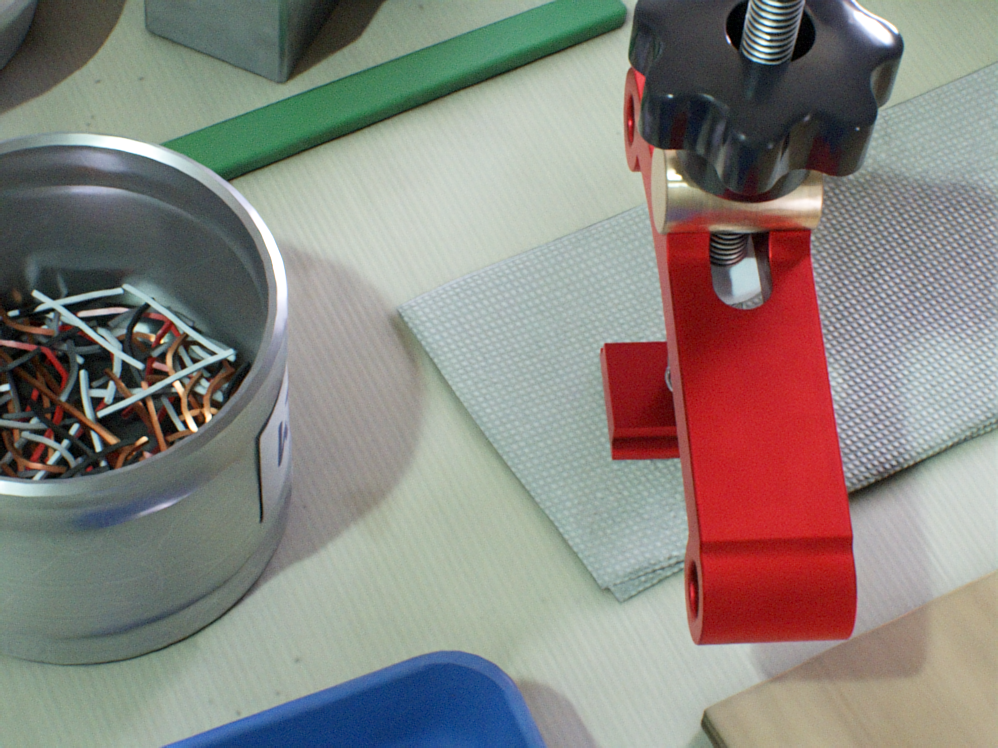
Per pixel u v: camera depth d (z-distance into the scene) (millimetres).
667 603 409
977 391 437
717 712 391
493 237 454
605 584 408
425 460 423
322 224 453
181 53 477
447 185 461
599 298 445
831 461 360
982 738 391
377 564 410
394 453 424
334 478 420
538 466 421
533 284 446
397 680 365
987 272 454
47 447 407
